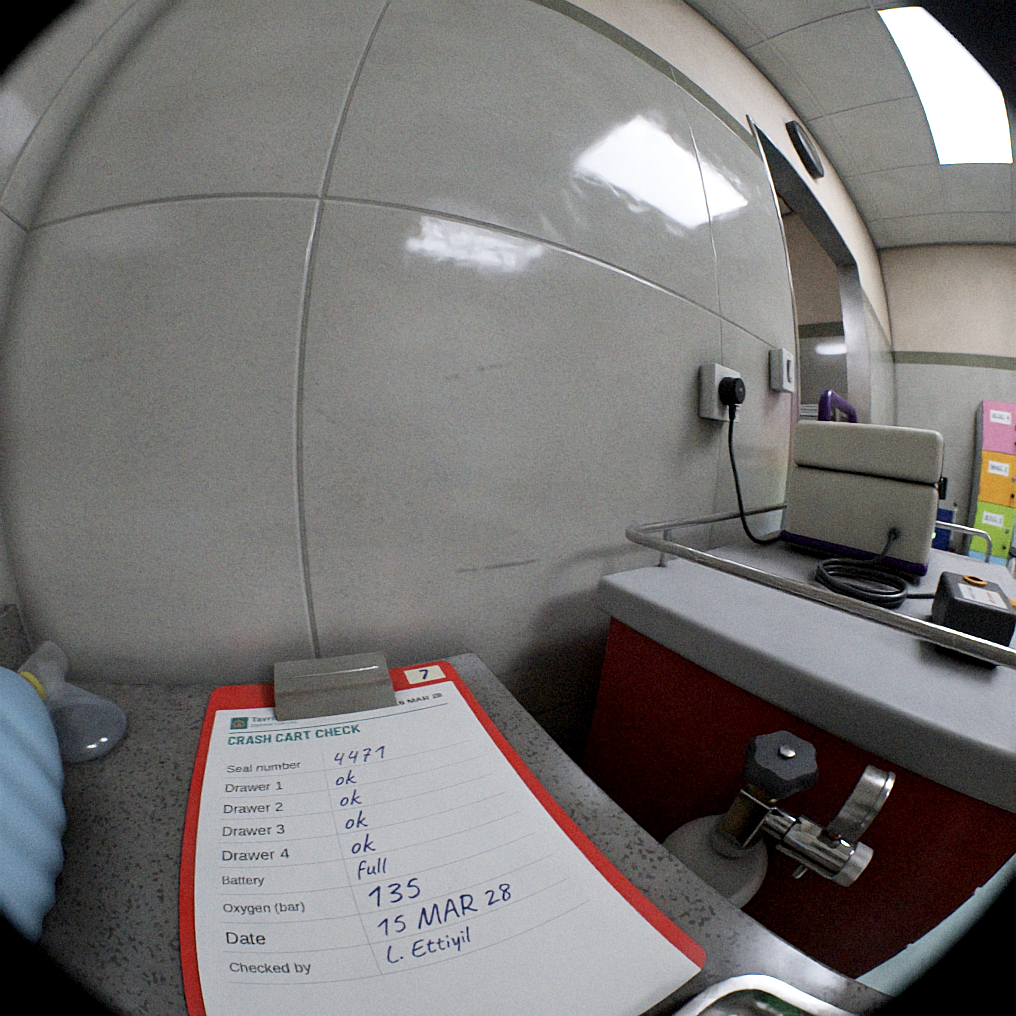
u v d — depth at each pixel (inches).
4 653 4.79
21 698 2.98
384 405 12.84
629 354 17.45
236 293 9.86
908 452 11.53
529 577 16.65
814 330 71.52
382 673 11.70
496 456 15.06
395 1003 2.02
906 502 11.74
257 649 11.83
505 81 12.03
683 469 20.49
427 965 2.97
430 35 9.72
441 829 6.40
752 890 5.06
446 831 6.36
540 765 8.77
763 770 5.76
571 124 14.04
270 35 6.53
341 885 4.50
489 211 13.21
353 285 11.60
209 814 5.21
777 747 6.28
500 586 16.05
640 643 13.86
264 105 8.08
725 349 21.30
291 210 10.00
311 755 8.17
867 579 12.45
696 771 10.61
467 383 14.07
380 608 13.83
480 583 15.59
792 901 5.03
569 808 7.20
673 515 20.63
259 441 11.12
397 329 12.58
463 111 11.67
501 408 14.84
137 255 7.73
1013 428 28.94
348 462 12.59
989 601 4.57
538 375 15.36
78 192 5.36
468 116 11.83
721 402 19.71
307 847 5.25
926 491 10.70
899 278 59.33
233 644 11.40
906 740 4.14
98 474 8.47
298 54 7.66
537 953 3.30
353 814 6.49
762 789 5.58
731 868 5.66
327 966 2.52
